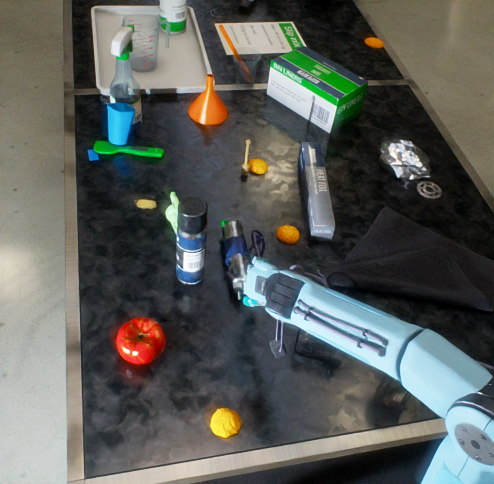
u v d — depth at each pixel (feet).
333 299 2.921
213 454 3.498
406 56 12.322
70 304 4.093
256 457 3.514
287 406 3.758
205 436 3.566
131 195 4.871
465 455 2.403
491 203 5.305
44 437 6.166
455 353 2.471
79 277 4.288
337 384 3.903
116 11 6.784
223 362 3.919
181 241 3.999
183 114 5.686
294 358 4.000
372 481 5.166
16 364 6.685
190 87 5.845
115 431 3.526
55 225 8.140
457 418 2.341
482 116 11.124
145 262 4.415
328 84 5.596
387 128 5.900
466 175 5.536
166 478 3.375
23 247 7.821
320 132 5.734
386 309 4.368
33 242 7.896
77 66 6.030
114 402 3.648
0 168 8.770
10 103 9.827
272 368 3.930
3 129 9.367
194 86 5.859
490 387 2.332
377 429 3.720
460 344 4.229
